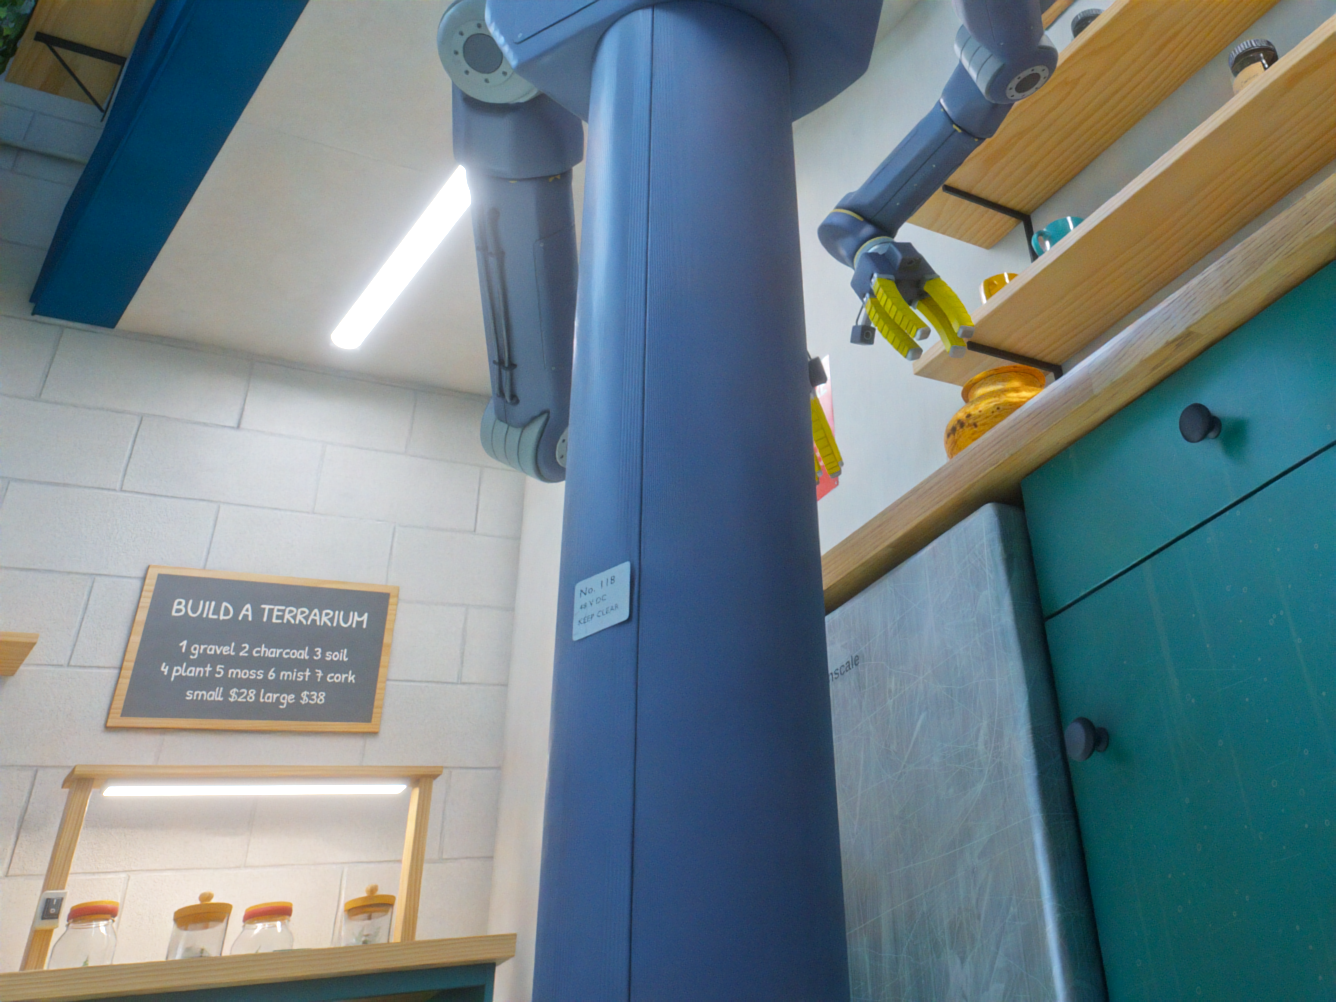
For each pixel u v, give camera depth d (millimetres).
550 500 3514
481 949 2414
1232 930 951
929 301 1619
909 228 2637
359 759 3006
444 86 2805
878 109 2890
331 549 3227
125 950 2545
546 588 3351
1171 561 1107
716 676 665
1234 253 1115
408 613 3264
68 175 3312
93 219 2880
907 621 1277
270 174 2894
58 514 2881
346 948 2276
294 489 3249
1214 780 1004
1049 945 1019
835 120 3022
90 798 2640
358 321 3266
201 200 2910
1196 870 990
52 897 2337
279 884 2771
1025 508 1264
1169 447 1152
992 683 1161
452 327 3464
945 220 2308
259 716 2910
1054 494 1241
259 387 3333
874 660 1295
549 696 3139
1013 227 2370
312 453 3329
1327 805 928
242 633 2981
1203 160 1796
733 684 666
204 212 2941
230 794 2802
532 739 3131
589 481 742
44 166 3284
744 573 707
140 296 3110
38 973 1996
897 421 2449
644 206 850
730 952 590
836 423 2601
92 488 2954
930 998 1093
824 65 1057
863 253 1594
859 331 1631
